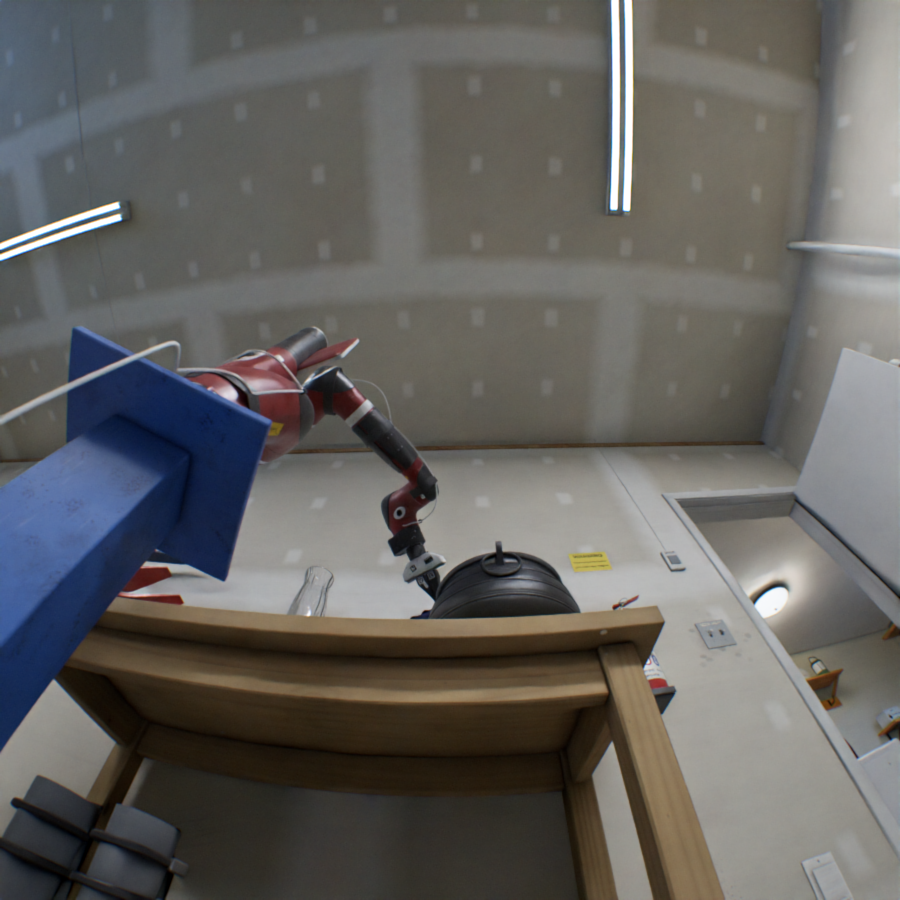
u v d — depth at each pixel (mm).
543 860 672
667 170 1752
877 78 1087
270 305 2118
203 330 2170
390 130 1704
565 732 780
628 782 450
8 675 168
